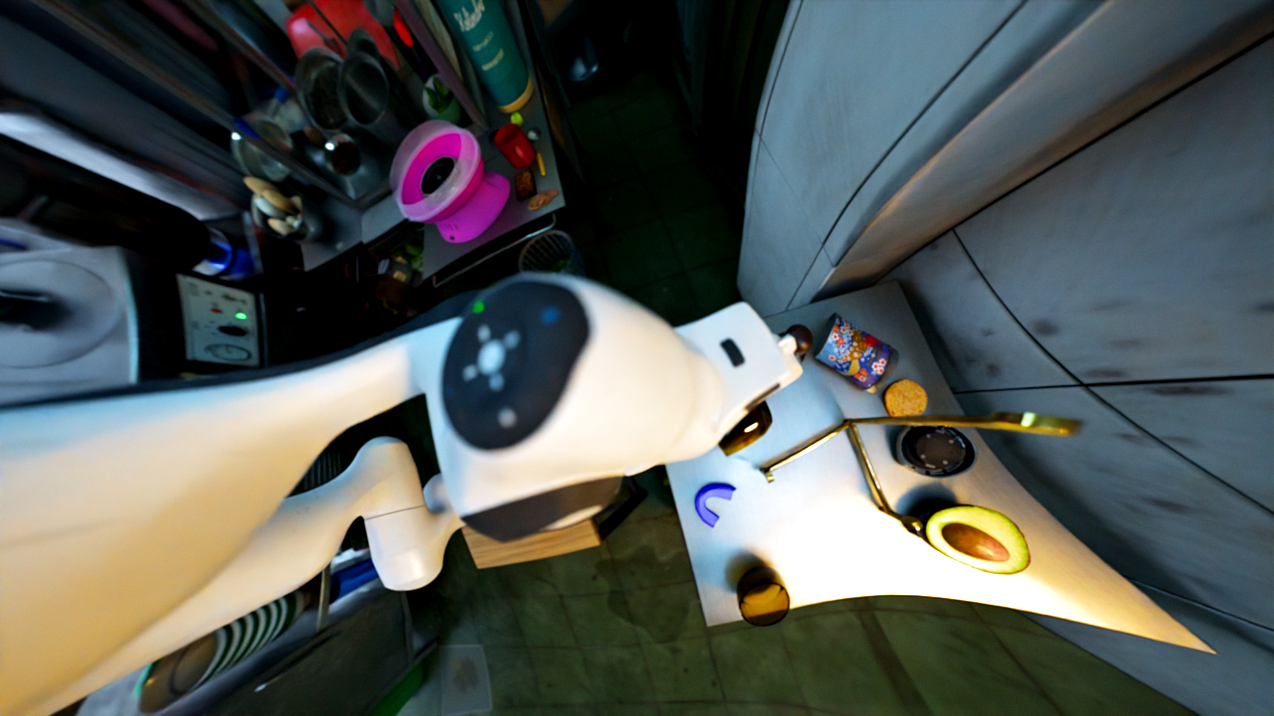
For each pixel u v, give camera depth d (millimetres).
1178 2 222
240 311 1177
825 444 471
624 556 1268
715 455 517
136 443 140
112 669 268
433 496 537
